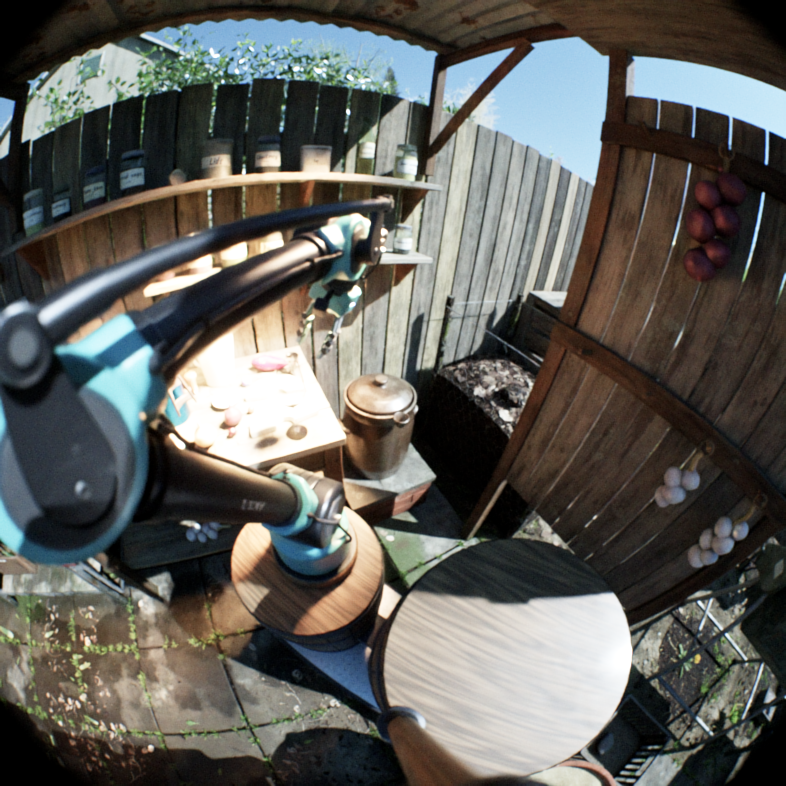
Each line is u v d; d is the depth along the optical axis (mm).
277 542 471
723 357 358
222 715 496
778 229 166
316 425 853
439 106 842
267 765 357
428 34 545
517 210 1413
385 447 1186
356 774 402
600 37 228
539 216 1512
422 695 204
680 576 443
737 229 228
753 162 145
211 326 179
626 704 423
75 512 63
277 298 257
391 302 1387
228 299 192
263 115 646
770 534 225
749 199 201
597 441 691
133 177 460
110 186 491
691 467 402
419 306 1482
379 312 1385
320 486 455
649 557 542
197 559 1060
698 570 401
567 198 1531
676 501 418
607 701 160
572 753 109
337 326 570
